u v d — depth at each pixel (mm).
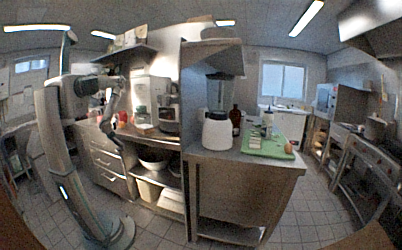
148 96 956
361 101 1226
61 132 491
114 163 1019
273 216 626
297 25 1431
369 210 557
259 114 2667
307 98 2758
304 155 2343
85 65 1947
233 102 2668
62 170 486
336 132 1338
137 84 958
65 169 501
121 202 1246
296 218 1037
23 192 696
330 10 796
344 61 1649
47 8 441
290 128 2442
